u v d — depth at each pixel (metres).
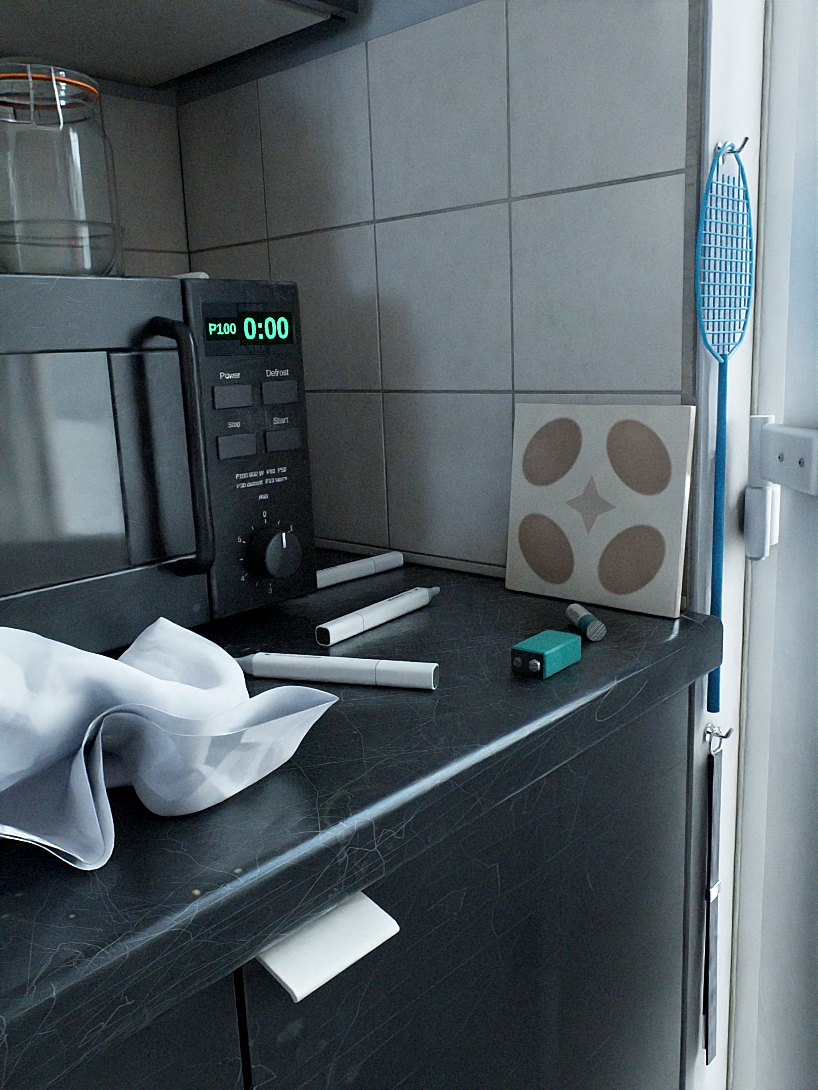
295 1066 0.440
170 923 0.355
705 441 0.700
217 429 0.675
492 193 0.771
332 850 0.414
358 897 0.441
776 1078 0.781
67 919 0.354
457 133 0.784
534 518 0.777
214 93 0.992
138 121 0.995
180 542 0.662
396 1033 0.495
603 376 0.733
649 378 0.707
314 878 0.407
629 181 0.690
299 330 0.721
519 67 0.734
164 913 0.357
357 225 0.880
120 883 0.377
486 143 0.767
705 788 0.773
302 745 0.502
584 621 0.662
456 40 0.768
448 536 0.873
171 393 0.643
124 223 0.997
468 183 0.786
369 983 0.474
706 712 0.757
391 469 0.906
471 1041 0.548
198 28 0.827
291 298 0.711
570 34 0.700
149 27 0.820
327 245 0.910
